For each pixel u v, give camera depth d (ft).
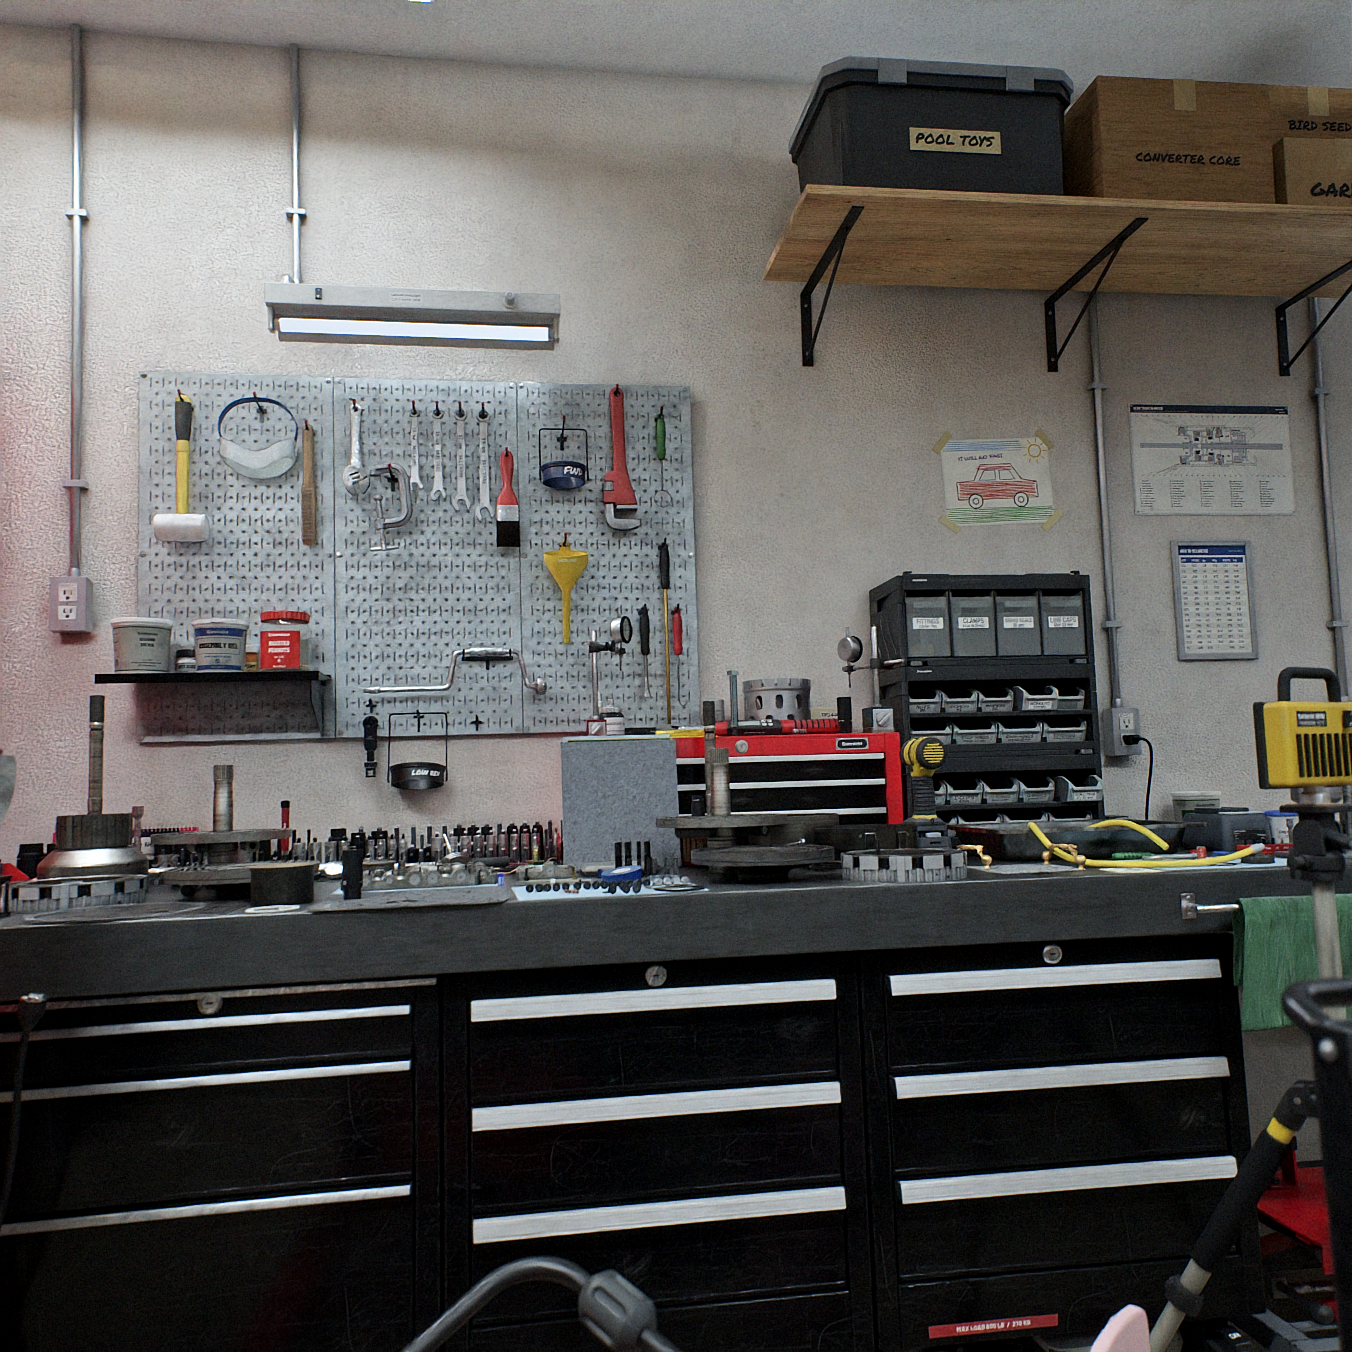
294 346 8.517
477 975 5.671
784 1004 5.908
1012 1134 6.029
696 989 5.774
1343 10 8.733
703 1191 5.752
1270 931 5.958
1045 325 9.469
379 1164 5.537
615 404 8.667
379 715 8.301
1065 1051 6.115
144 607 8.124
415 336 8.402
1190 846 7.737
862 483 9.103
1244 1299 6.118
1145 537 9.436
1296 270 9.094
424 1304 5.492
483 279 8.784
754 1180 5.802
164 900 6.332
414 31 8.564
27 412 8.188
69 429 8.220
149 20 8.399
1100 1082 6.039
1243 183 8.312
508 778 8.462
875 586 9.040
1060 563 9.300
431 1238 5.524
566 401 8.731
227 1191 5.418
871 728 7.965
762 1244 5.779
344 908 5.458
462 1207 5.558
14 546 8.091
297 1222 5.458
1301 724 4.689
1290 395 9.760
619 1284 3.735
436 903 5.534
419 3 7.932
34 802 7.956
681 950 5.702
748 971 5.879
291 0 7.843
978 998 6.069
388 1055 5.582
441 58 8.879
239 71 8.645
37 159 8.362
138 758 8.084
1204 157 8.283
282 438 8.380
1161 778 9.259
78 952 5.282
